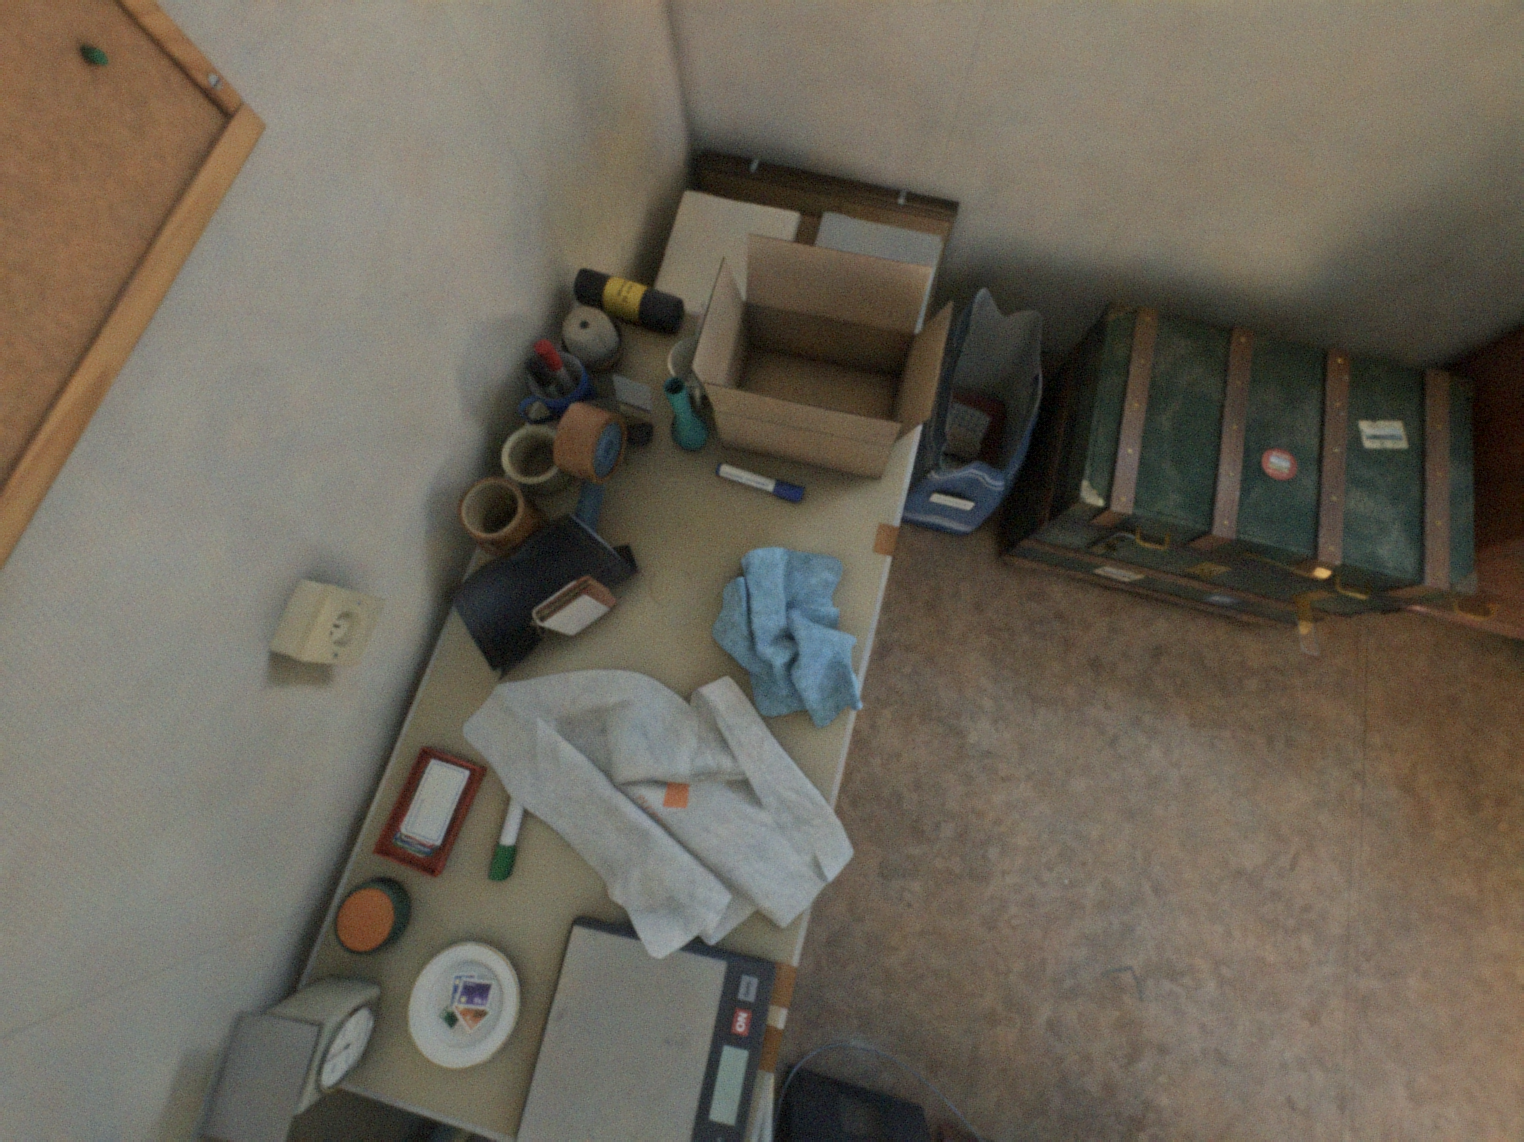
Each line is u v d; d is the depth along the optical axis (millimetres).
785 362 916
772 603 779
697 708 776
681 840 742
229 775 585
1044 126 1084
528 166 794
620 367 921
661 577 840
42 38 335
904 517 1630
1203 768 1493
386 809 768
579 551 814
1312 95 935
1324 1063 1340
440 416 749
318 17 489
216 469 500
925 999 1375
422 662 839
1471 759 1494
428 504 768
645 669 809
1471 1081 1329
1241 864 1439
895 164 1232
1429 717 1519
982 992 1378
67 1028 496
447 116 643
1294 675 1547
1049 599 1599
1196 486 1154
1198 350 1226
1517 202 1003
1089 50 955
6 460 364
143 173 393
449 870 750
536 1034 707
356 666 662
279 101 476
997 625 1583
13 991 451
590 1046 675
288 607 600
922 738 1515
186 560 495
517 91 738
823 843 749
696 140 1300
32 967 459
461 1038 701
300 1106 613
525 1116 659
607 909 738
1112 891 1427
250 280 489
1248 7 855
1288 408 1193
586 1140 654
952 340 1405
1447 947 1394
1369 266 1177
